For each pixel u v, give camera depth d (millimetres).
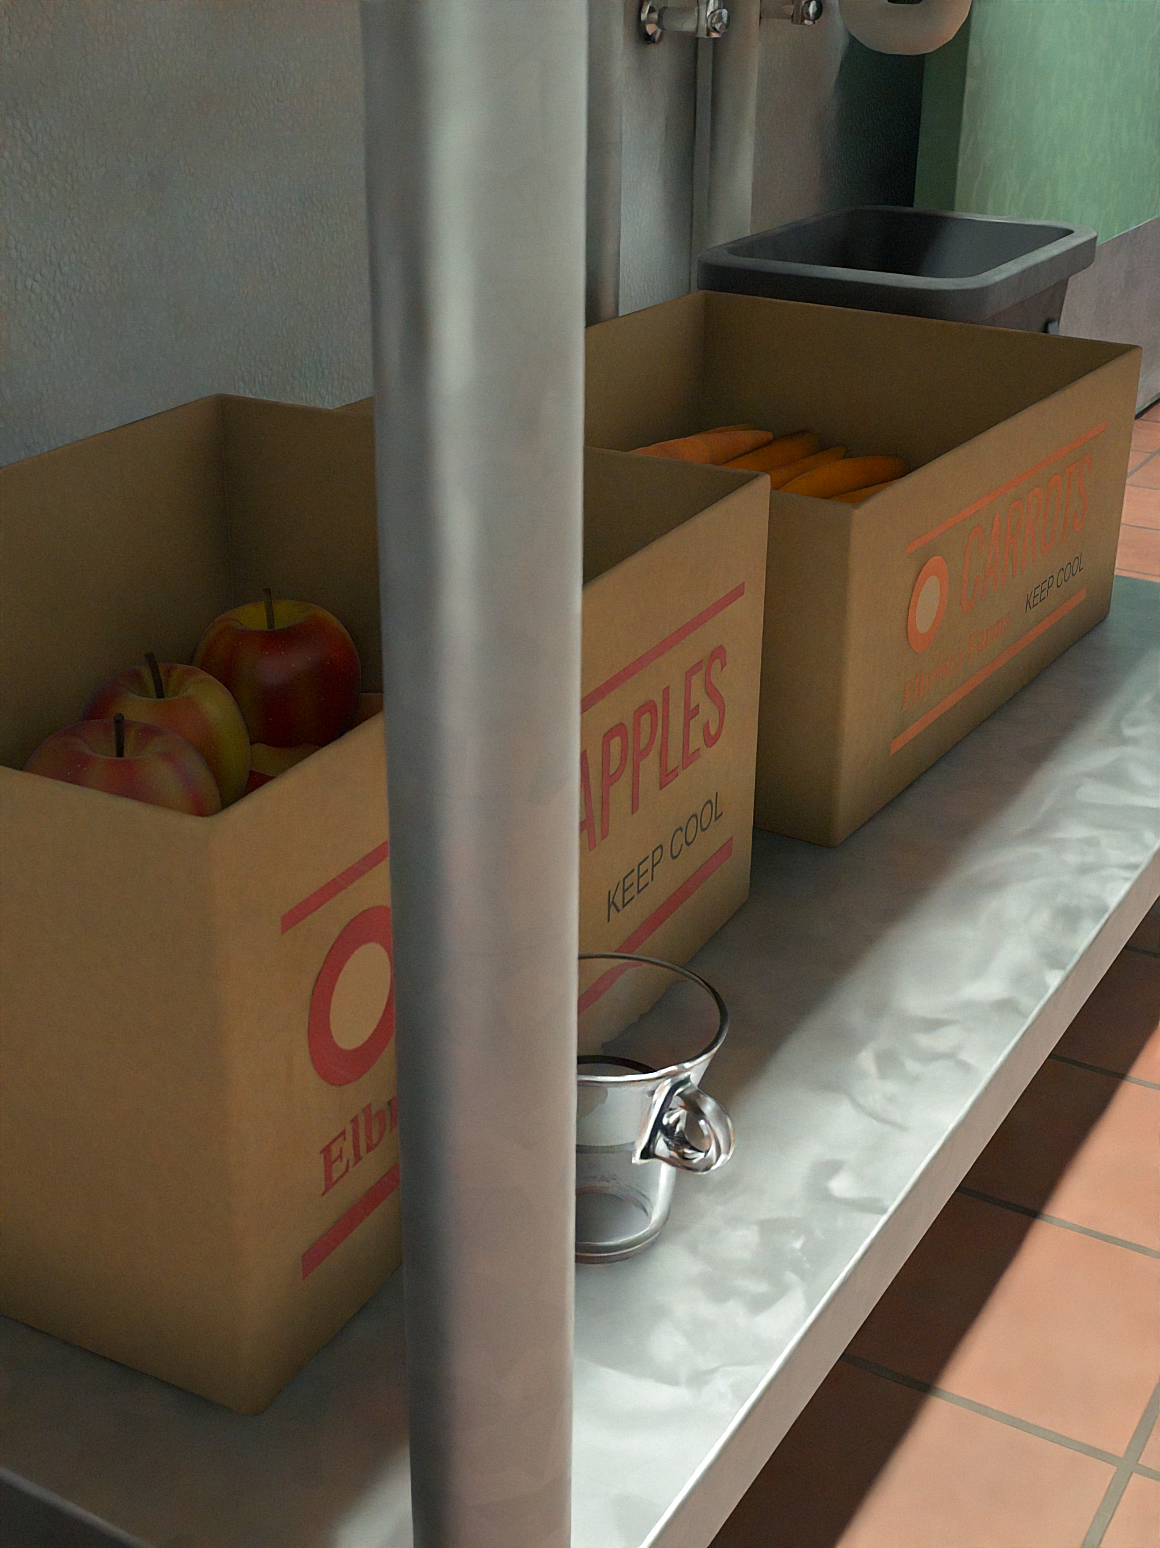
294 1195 606
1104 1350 972
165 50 1138
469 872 406
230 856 539
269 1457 600
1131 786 1047
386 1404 621
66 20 1069
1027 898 932
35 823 560
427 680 391
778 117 1840
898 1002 845
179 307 1196
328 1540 570
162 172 1158
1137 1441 916
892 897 932
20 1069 604
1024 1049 829
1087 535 1208
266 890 558
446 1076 428
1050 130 2057
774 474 1253
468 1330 455
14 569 857
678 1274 680
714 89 1671
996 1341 977
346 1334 651
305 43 1242
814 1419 927
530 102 345
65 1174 612
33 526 862
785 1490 886
